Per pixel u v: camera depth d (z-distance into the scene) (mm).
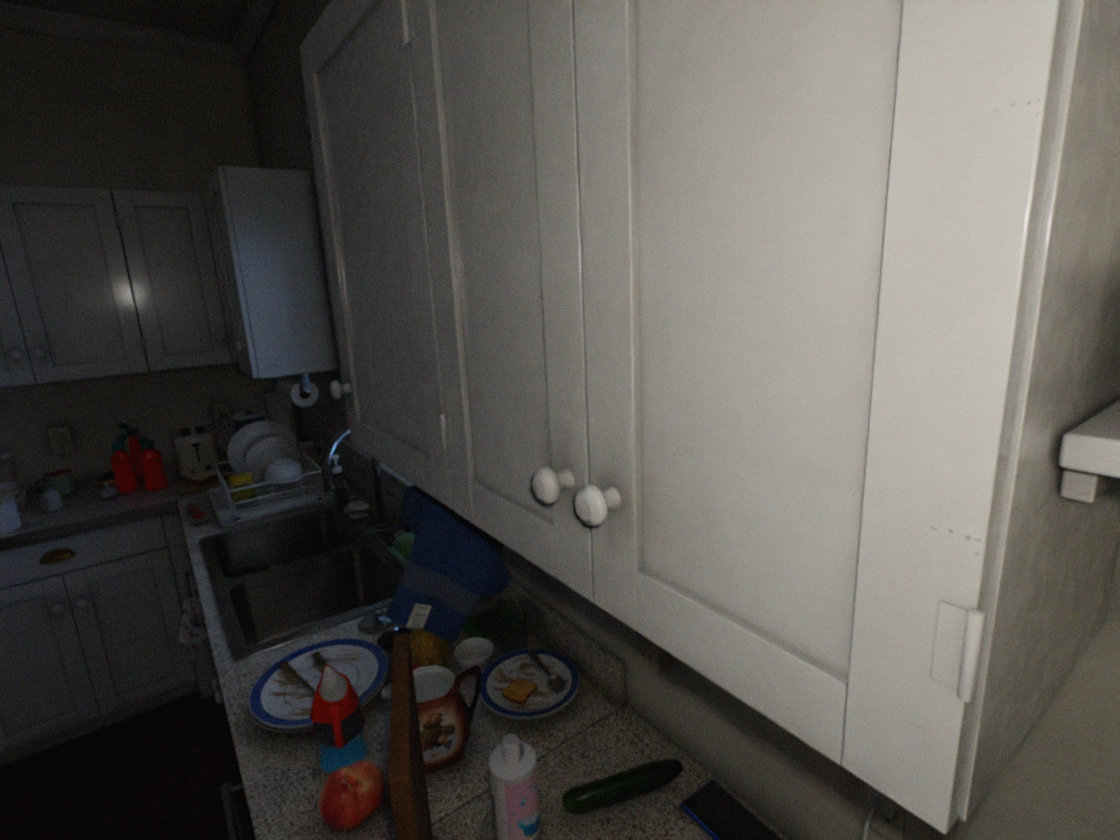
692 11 368
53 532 2084
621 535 507
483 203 613
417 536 1058
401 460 945
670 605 471
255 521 2050
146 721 2381
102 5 2256
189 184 2660
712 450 417
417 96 676
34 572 2087
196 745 2243
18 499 2275
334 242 1036
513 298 598
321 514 2120
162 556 2316
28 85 2300
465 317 691
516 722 1065
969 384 272
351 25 803
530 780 817
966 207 261
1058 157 248
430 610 1075
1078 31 237
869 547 326
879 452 312
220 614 1462
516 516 657
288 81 2213
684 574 462
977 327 266
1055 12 227
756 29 336
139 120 2519
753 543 401
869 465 318
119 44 2435
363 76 819
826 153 315
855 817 737
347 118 899
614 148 433
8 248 2111
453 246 679
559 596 1237
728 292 382
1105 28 255
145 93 2517
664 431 453
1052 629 383
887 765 340
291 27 2067
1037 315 264
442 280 706
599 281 473
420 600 1057
